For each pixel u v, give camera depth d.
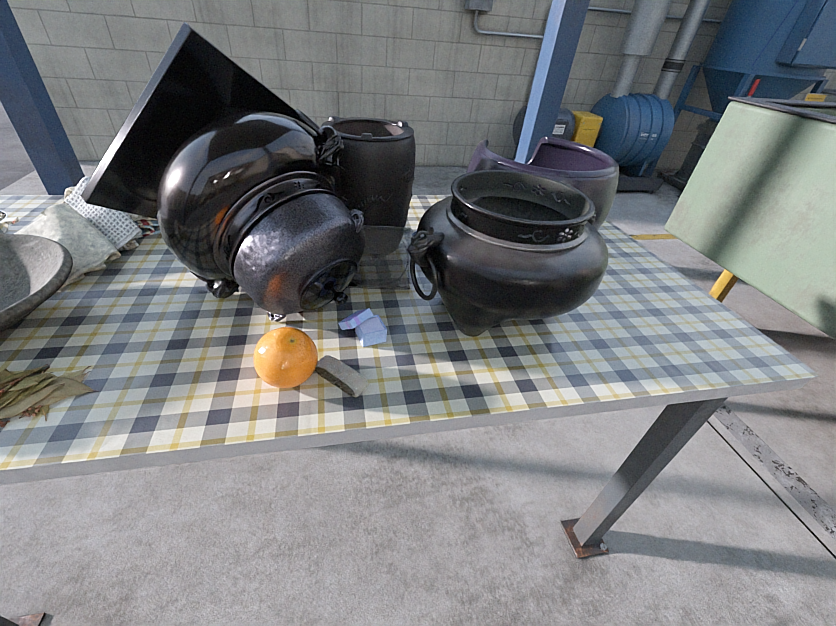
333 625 0.922
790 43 2.796
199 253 0.542
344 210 0.563
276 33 2.952
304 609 0.942
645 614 0.985
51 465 0.422
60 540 1.021
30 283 0.613
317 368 0.545
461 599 0.982
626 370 0.596
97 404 0.479
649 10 2.865
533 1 3.128
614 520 1.011
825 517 1.224
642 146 3.332
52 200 0.917
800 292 1.386
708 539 1.145
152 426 0.460
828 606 1.029
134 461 0.443
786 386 0.626
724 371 0.610
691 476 1.306
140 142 0.542
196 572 0.987
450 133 3.649
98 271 0.702
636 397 0.553
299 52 3.051
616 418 1.479
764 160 1.475
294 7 2.877
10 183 2.773
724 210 1.635
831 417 1.563
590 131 3.322
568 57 1.785
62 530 1.040
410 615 0.948
